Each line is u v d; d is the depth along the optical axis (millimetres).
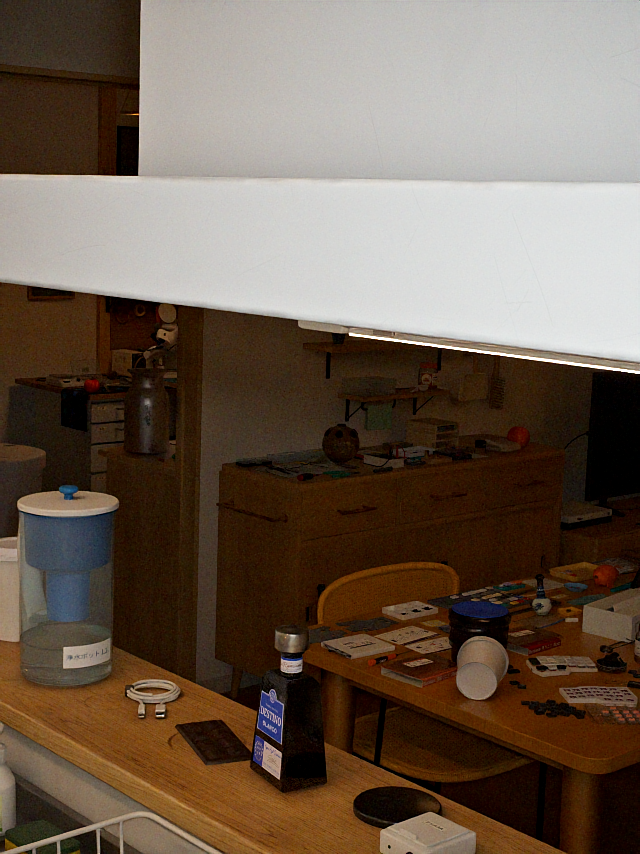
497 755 3265
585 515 5491
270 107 610
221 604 4768
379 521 4676
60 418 6932
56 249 559
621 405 5759
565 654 3065
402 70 549
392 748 3285
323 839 1494
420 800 1574
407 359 5243
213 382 4661
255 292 468
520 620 3309
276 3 602
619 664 2977
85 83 4266
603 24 477
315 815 1551
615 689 2830
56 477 7002
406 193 412
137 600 5154
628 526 5561
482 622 2925
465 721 2698
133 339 7641
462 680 2761
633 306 356
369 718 3466
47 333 7348
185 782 1628
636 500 6077
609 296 361
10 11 4009
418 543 4822
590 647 3121
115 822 1584
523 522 5207
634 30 468
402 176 554
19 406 7297
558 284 373
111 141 7399
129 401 5163
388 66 555
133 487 5119
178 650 4793
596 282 364
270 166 613
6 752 1815
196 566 4709
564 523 5448
